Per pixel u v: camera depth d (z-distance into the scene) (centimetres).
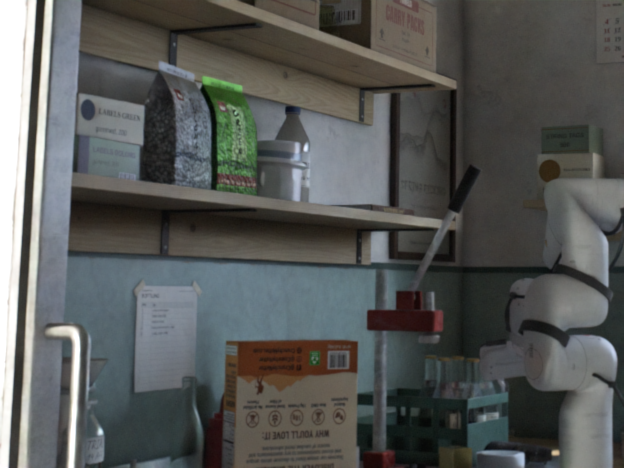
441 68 391.4
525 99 396.9
